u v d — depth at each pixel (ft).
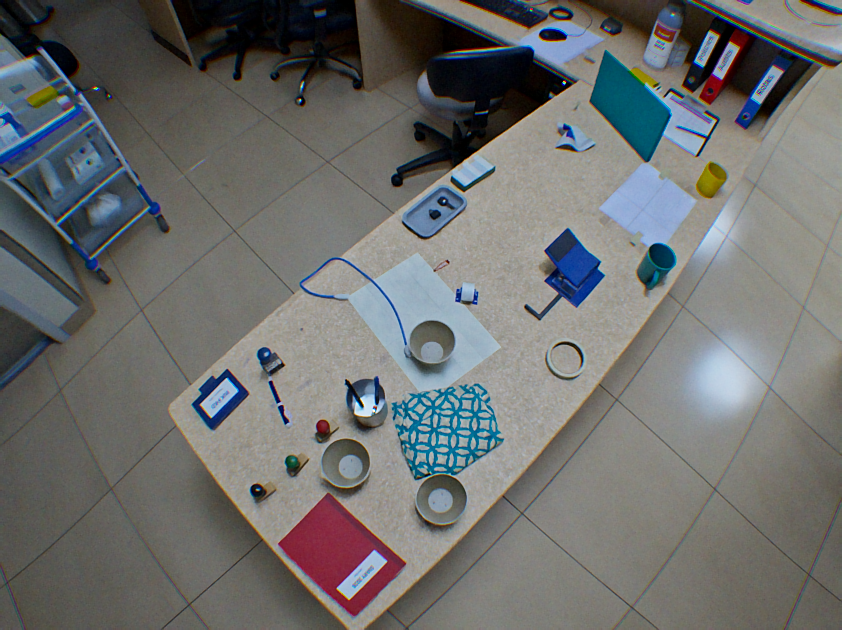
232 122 8.214
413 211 3.965
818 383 5.939
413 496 3.024
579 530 5.210
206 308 6.476
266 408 3.272
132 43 10.062
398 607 4.834
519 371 3.403
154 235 7.068
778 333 6.325
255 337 3.508
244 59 9.219
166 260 6.846
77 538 4.948
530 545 5.150
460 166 4.246
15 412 5.678
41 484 5.232
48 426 5.609
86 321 6.378
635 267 3.794
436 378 3.378
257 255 6.863
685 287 6.661
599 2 5.794
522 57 4.934
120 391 5.900
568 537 5.177
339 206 7.241
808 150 8.331
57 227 5.358
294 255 6.852
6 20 9.977
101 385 5.927
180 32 8.361
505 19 5.508
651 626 4.611
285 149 7.822
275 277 6.692
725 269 6.823
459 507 2.890
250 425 3.215
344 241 6.954
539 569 5.018
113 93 9.038
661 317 6.438
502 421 3.245
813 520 5.052
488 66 4.858
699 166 4.369
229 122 8.219
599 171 4.260
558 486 5.454
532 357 3.449
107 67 9.598
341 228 7.057
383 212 7.184
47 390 5.854
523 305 3.632
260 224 7.108
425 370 3.403
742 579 4.778
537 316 3.551
